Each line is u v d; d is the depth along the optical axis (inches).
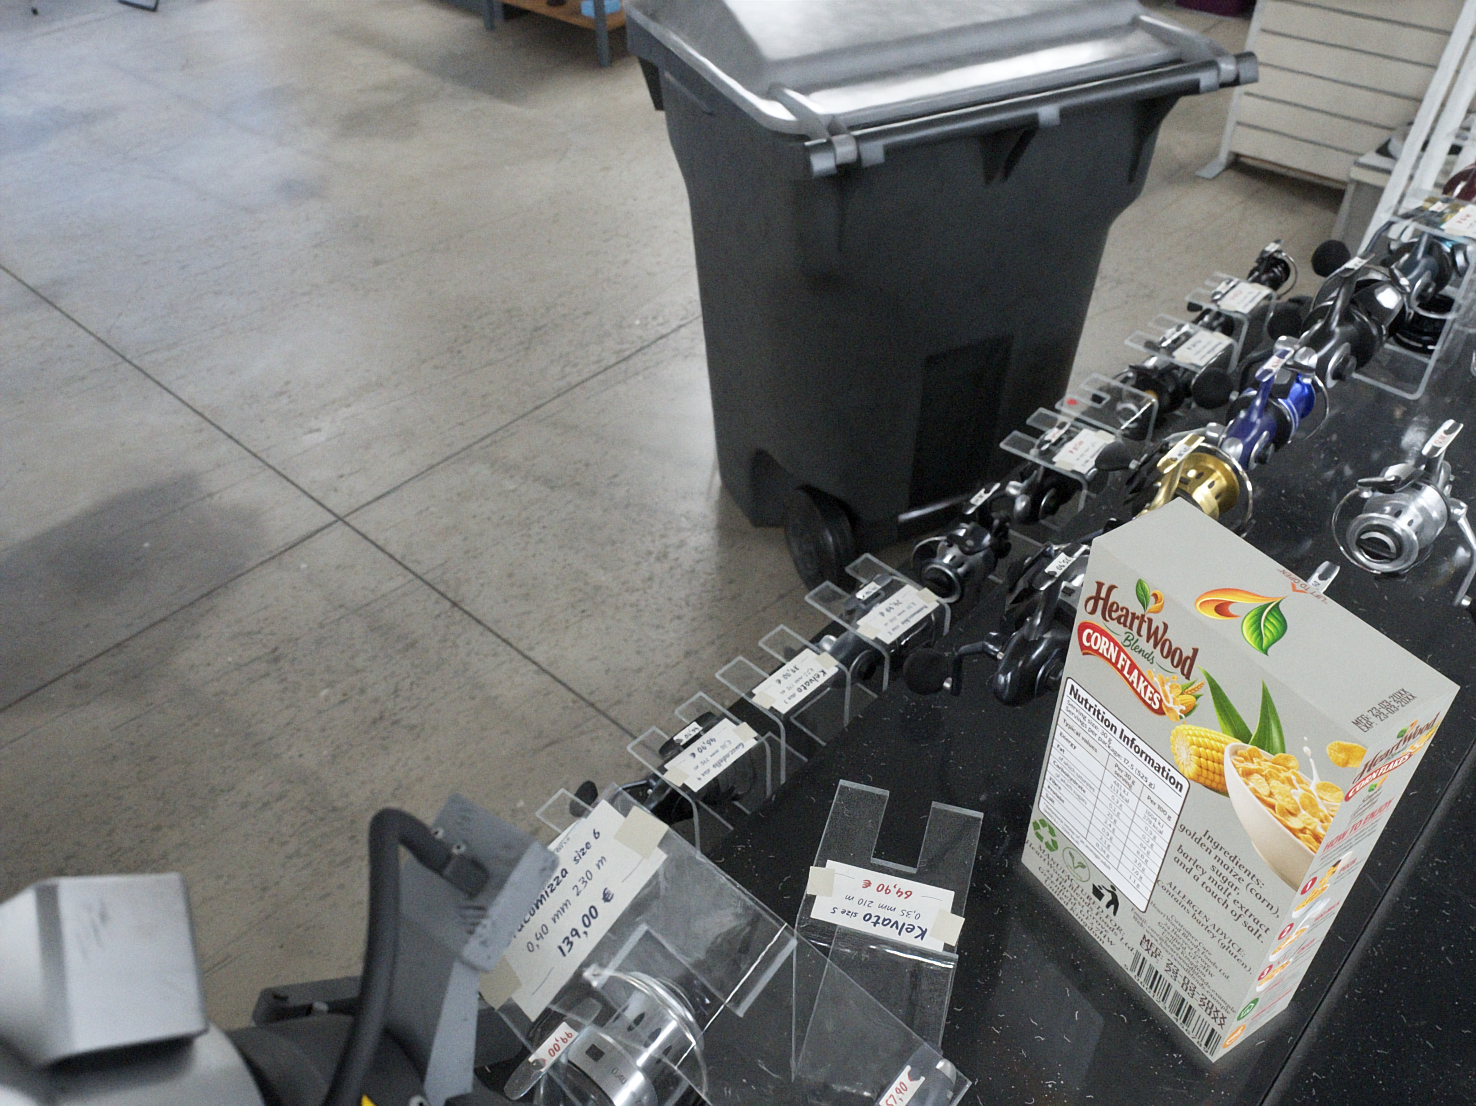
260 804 86.49
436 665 96.43
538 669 95.81
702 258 96.21
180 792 87.48
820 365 85.59
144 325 138.20
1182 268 142.09
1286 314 53.45
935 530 106.79
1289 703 23.94
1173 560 26.63
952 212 79.73
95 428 122.79
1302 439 44.26
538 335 134.33
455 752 89.64
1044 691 35.13
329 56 204.86
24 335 137.19
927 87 74.30
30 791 87.90
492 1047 16.95
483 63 200.38
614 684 94.39
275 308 140.39
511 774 87.95
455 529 109.20
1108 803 30.54
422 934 12.81
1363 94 147.01
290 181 166.95
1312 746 23.83
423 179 166.34
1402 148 133.99
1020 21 79.59
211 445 120.03
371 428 121.55
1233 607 25.48
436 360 130.93
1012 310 87.81
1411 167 125.19
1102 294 137.99
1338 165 153.11
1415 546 37.37
